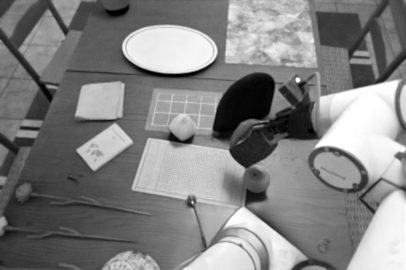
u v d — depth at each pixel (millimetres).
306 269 535
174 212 827
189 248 778
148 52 1141
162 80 1075
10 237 799
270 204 834
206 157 910
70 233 790
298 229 798
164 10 1278
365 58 2160
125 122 984
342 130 399
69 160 915
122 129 970
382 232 322
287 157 908
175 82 1069
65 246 785
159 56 1129
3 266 762
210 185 863
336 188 420
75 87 1065
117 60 1130
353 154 369
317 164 417
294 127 561
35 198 854
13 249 783
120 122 984
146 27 1224
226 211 826
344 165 384
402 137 1823
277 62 1108
